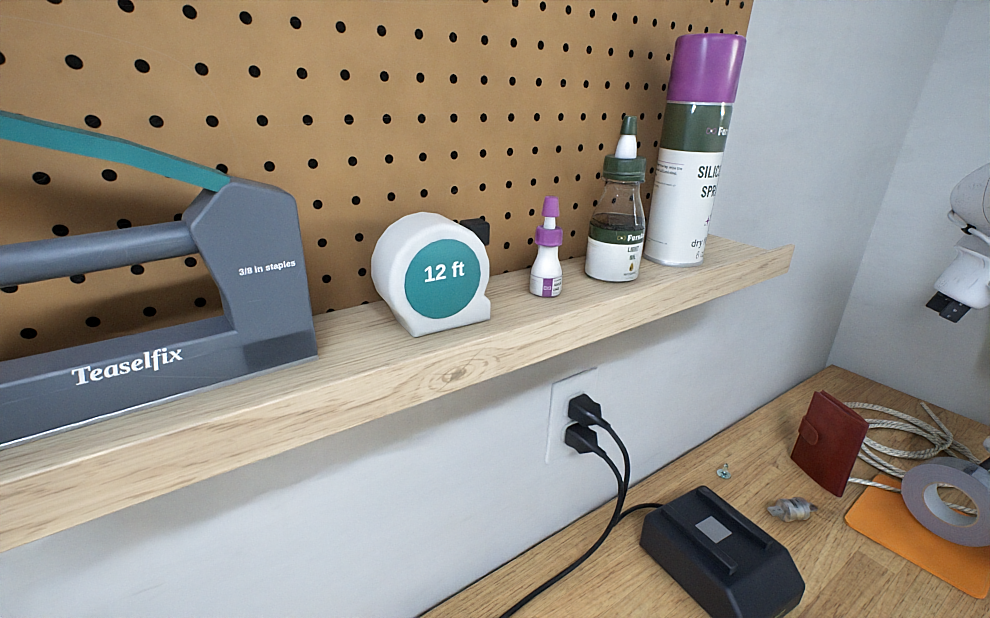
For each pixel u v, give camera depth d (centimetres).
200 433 21.8
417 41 32.2
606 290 40.5
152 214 27.2
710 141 41.8
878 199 95.0
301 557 44.2
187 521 36.8
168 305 29.2
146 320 28.8
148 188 26.7
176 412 24.2
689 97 40.8
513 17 35.5
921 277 94.4
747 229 69.9
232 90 27.3
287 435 24.3
